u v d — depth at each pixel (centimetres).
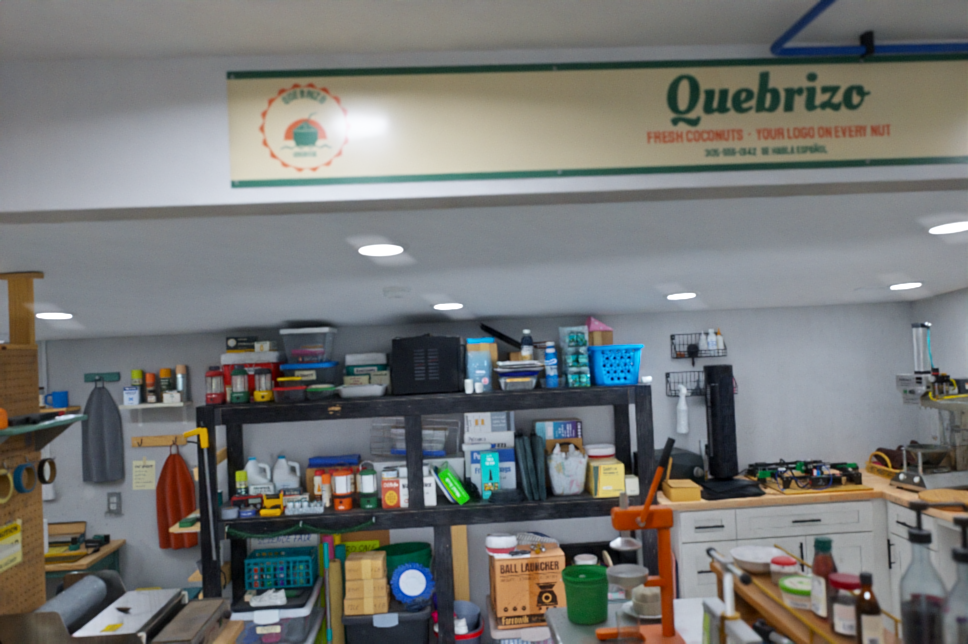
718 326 472.8
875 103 160.6
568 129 156.6
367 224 223.6
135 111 151.9
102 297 319.6
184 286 304.7
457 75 155.6
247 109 152.9
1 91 150.5
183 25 137.7
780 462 434.3
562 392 407.6
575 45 155.8
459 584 449.0
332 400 400.4
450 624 401.0
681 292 388.7
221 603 257.1
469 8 136.1
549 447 439.3
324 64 154.3
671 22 146.5
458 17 139.7
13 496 247.2
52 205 150.5
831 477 415.8
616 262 302.0
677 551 411.7
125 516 449.0
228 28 139.8
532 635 392.9
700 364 471.5
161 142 152.0
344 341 459.2
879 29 154.8
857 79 160.5
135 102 151.9
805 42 160.1
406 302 376.9
